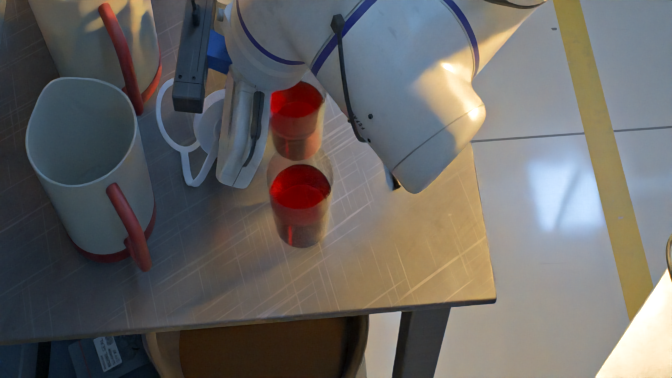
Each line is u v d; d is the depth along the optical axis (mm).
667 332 955
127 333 928
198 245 971
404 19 760
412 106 742
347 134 1043
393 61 743
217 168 910
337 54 751
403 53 746
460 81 765
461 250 973
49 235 974
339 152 1031
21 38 1103
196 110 874
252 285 949
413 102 742
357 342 1572
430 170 749
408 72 744
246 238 976
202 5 902
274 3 766
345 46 747
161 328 927
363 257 967
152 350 1543
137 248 853
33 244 968
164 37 1107
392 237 979
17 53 1092
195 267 958
